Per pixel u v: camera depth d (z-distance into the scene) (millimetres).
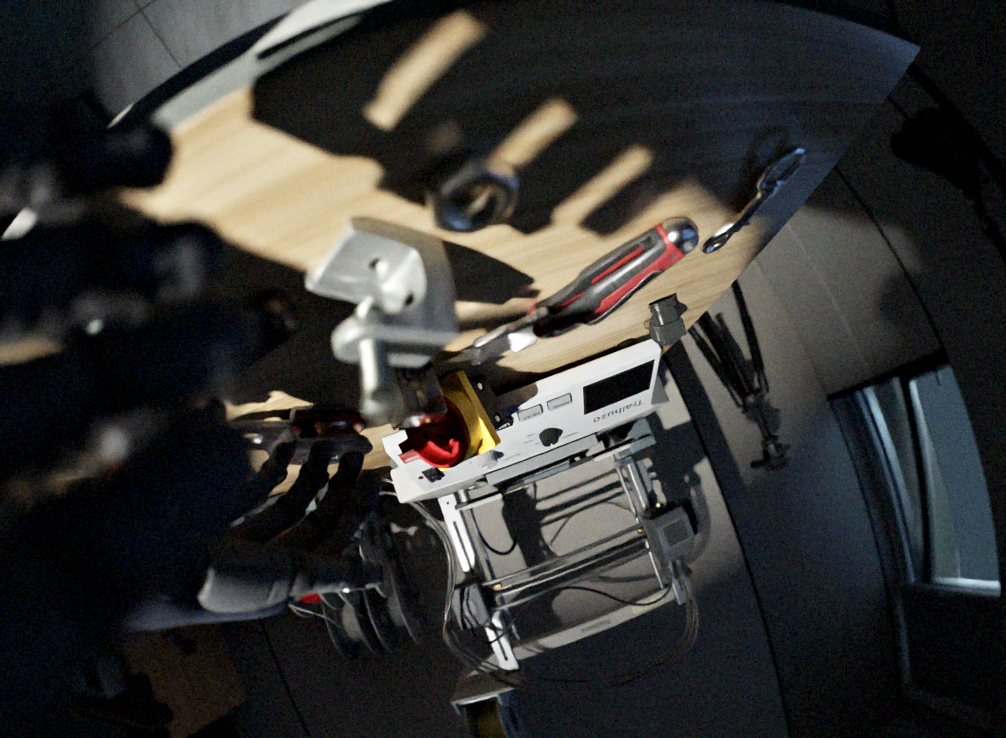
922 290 756
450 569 534
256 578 117
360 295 144
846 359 1177
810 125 133
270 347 129
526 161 121
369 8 69
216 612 106
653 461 924
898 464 1176
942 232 620
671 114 115
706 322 1247
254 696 768
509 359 314
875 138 717
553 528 894
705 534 861
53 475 172
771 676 719
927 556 999
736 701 710
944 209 586
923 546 1037
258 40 88
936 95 359
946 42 325
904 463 1211
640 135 122
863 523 1162
